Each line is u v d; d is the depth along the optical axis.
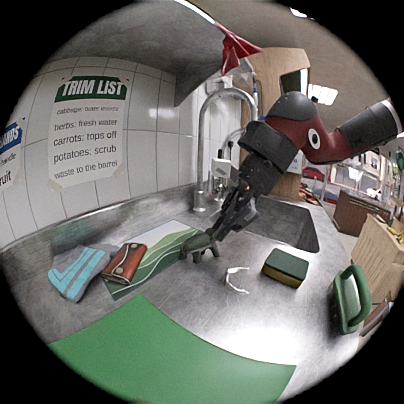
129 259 0.227
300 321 0.114
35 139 0.081
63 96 0.097
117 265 0.205
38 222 0.126
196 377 0.051
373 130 0.069
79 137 0.186
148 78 0.262
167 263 0.260
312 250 0.348
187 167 0.522
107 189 0.288
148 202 0.388
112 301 0.148
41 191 0.131
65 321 0.058
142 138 0.334
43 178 0.131
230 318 0.149
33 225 0.112
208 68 0.262
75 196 0.216
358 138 0.116
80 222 0.222
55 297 0.086
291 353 0.065
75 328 0.061
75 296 0.112
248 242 0.344
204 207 0.557
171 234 0.369
